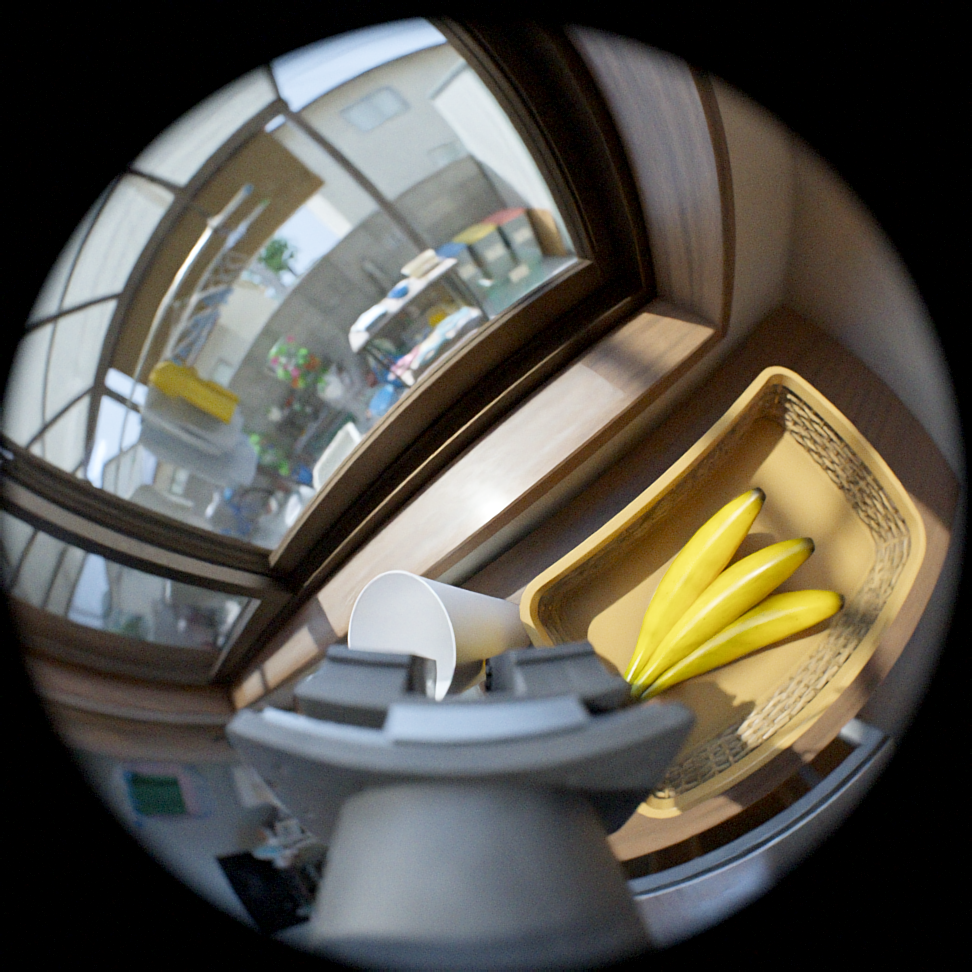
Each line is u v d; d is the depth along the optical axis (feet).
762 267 0.448
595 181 0.409
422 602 0.682
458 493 0.845
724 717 0.413
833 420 0.331
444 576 0.983
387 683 0.194
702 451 0.526
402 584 0.586
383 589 0.573
